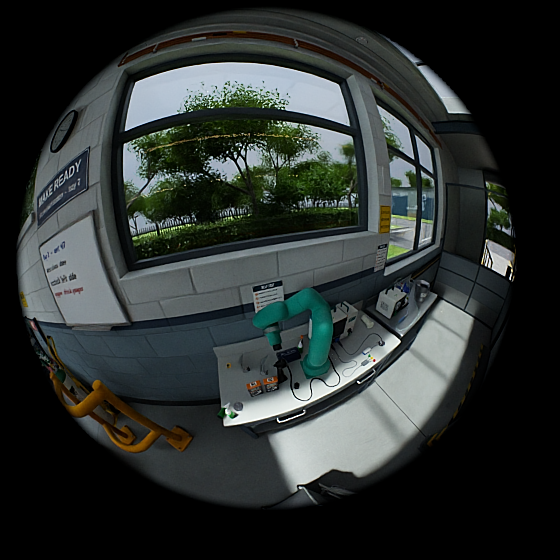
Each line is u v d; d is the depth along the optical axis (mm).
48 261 307
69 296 436
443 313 1437
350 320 835
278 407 525
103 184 431
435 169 1289
